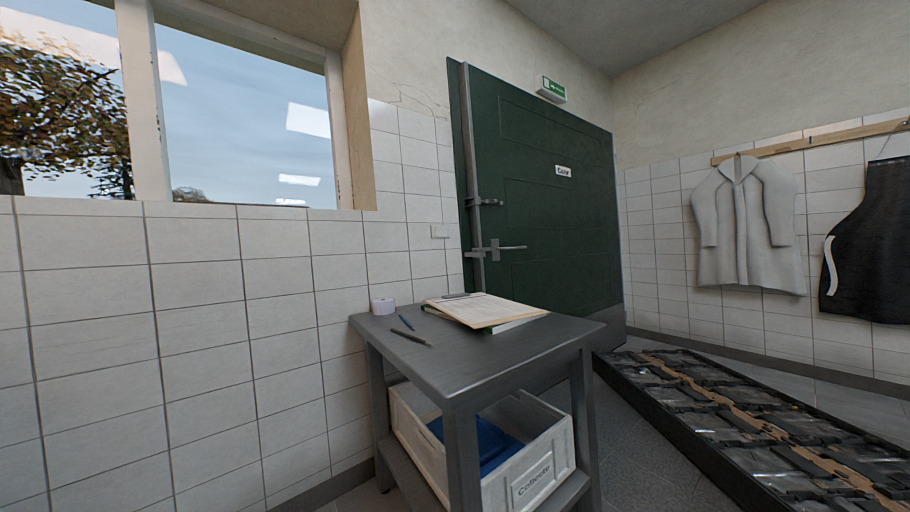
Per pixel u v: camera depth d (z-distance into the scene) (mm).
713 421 858
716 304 1495
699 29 1426
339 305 752
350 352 766
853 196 1120
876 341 1103
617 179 1861
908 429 909
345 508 705
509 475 489
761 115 1307
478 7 1111
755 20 1298
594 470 600
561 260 1319
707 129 1468
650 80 1661
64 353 475
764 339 1357
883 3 1034
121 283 517
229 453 603
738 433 802
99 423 496
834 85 1136
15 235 449
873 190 1058
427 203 935
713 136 1451
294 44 930
